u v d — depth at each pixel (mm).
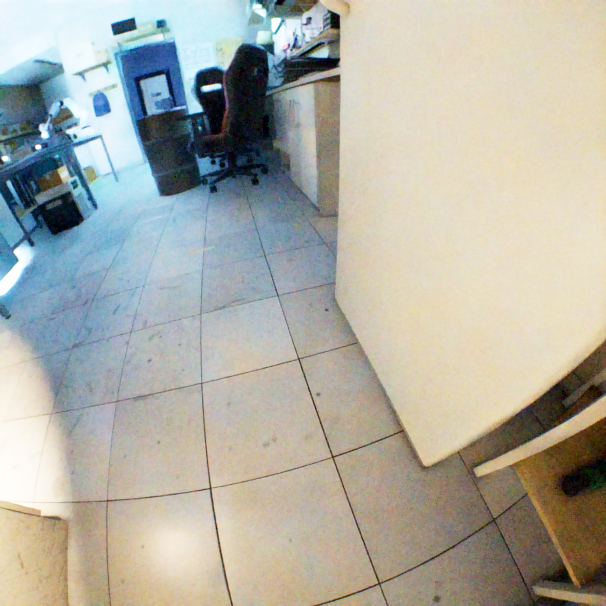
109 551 355
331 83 898
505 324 223
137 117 4984
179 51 2691
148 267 1148
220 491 484
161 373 712
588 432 363
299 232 1281
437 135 236
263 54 1249
